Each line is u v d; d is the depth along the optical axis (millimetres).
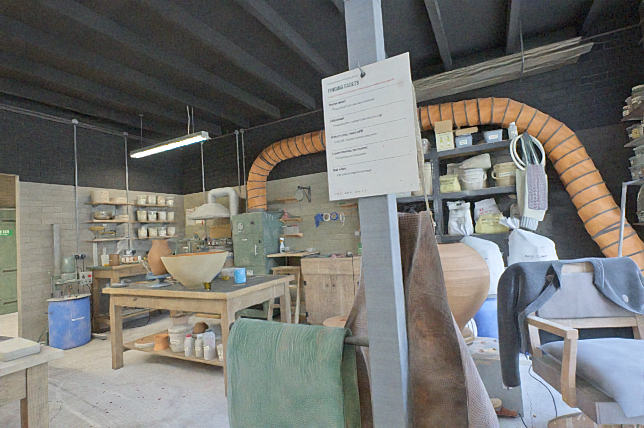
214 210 4898
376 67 507
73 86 3567
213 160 5611
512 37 3147
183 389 2532
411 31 3190
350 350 585
